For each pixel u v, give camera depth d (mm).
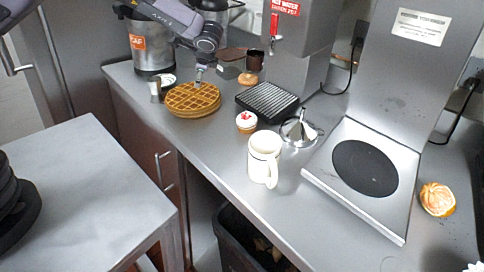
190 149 599
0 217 461
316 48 781
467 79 727
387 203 498
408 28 589
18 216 490
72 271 454
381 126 702
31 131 1386
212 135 654
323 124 765
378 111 696
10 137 1318
